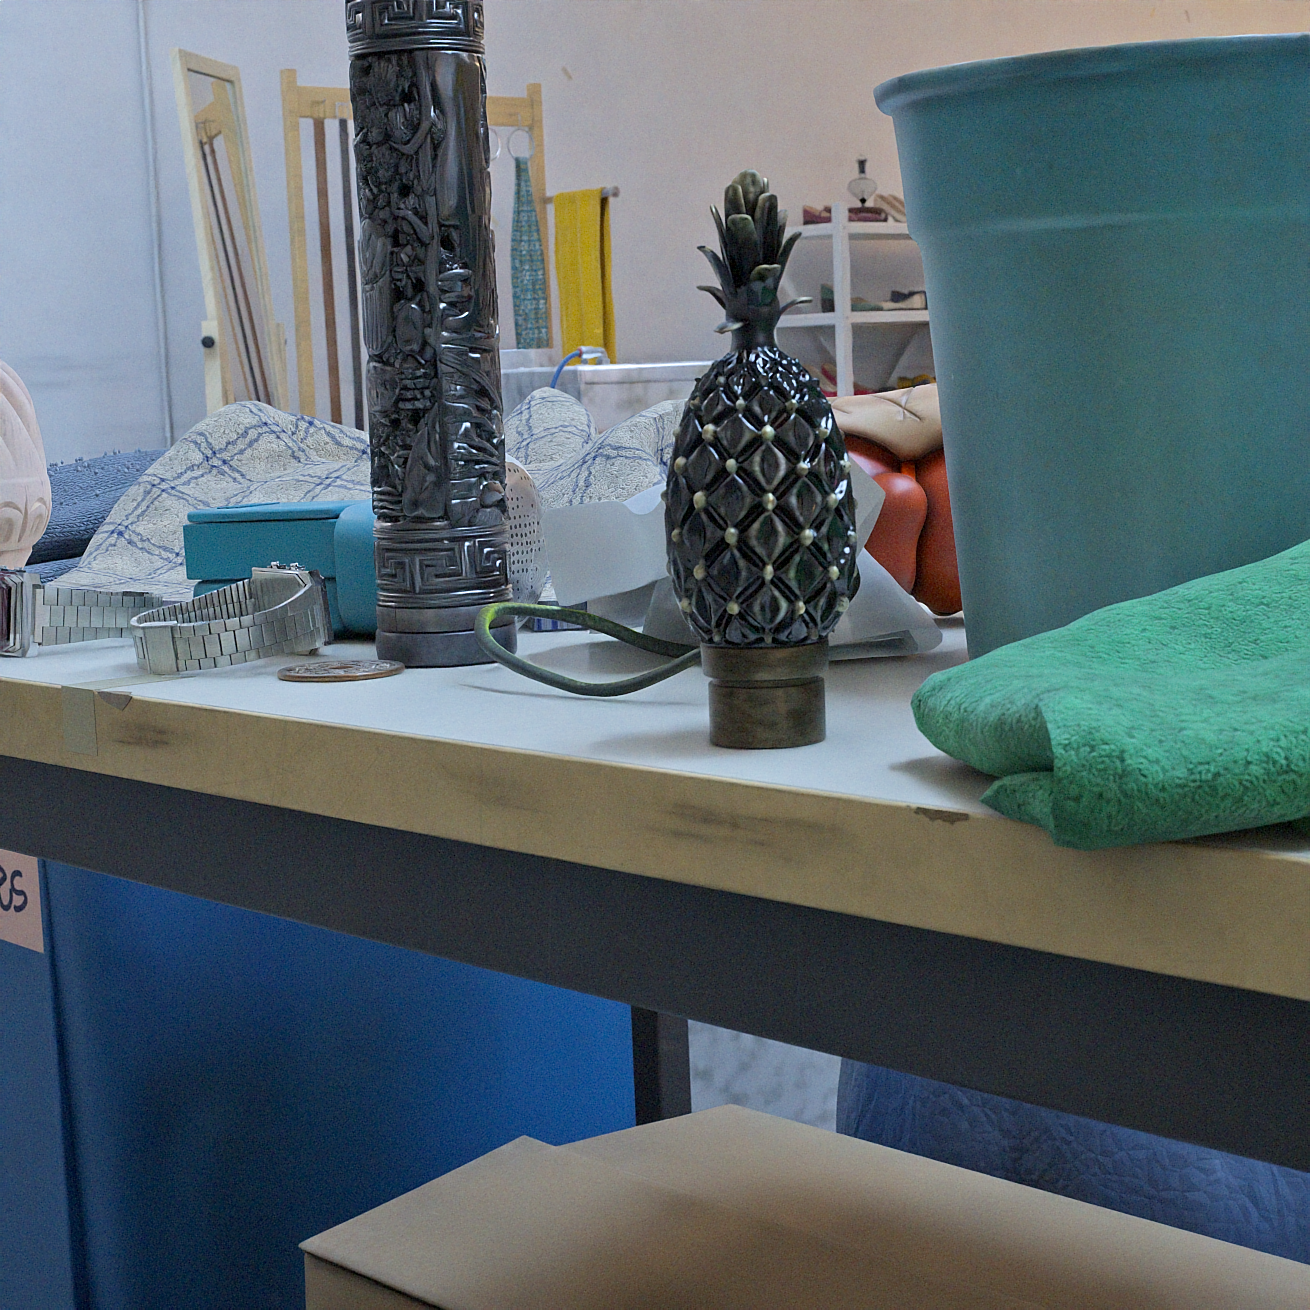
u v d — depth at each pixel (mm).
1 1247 1772
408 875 645
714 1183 1465
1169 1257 1330
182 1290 1667
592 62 7152
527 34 6987
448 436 726
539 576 819
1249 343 589
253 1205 1701
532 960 609
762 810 510
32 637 809
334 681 709
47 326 6052
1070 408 606
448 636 732
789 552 542
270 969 1693
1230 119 575
